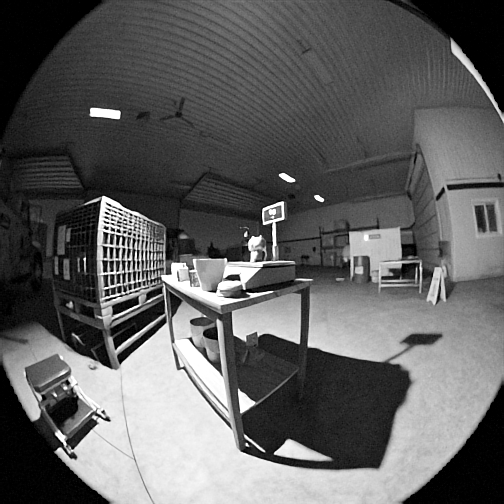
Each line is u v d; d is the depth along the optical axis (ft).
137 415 1.585
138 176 23.661
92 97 5.243
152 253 6.116
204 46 5.841
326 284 16.850
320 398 2.556
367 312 7.127
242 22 4.115
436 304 4.822
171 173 25.657
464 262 5.677
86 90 3.961
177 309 9.466
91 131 9.117
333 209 47.267
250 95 11.911
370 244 15.943
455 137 4.343
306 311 2.722
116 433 0.860
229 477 0.819
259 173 29.111
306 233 54.886
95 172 17.252
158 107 10.980
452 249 7.146
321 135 17.505
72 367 1.632
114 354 2.819
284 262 2.434
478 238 4.117
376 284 13.298
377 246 15.279
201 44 5.591
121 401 1.729
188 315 8.543
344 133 16.288
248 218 55.522
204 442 1.487
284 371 2.642
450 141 5.130
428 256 14.702
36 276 4.506
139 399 2.059
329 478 0.593
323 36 4.597
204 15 2.993
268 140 19.538
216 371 2.655
